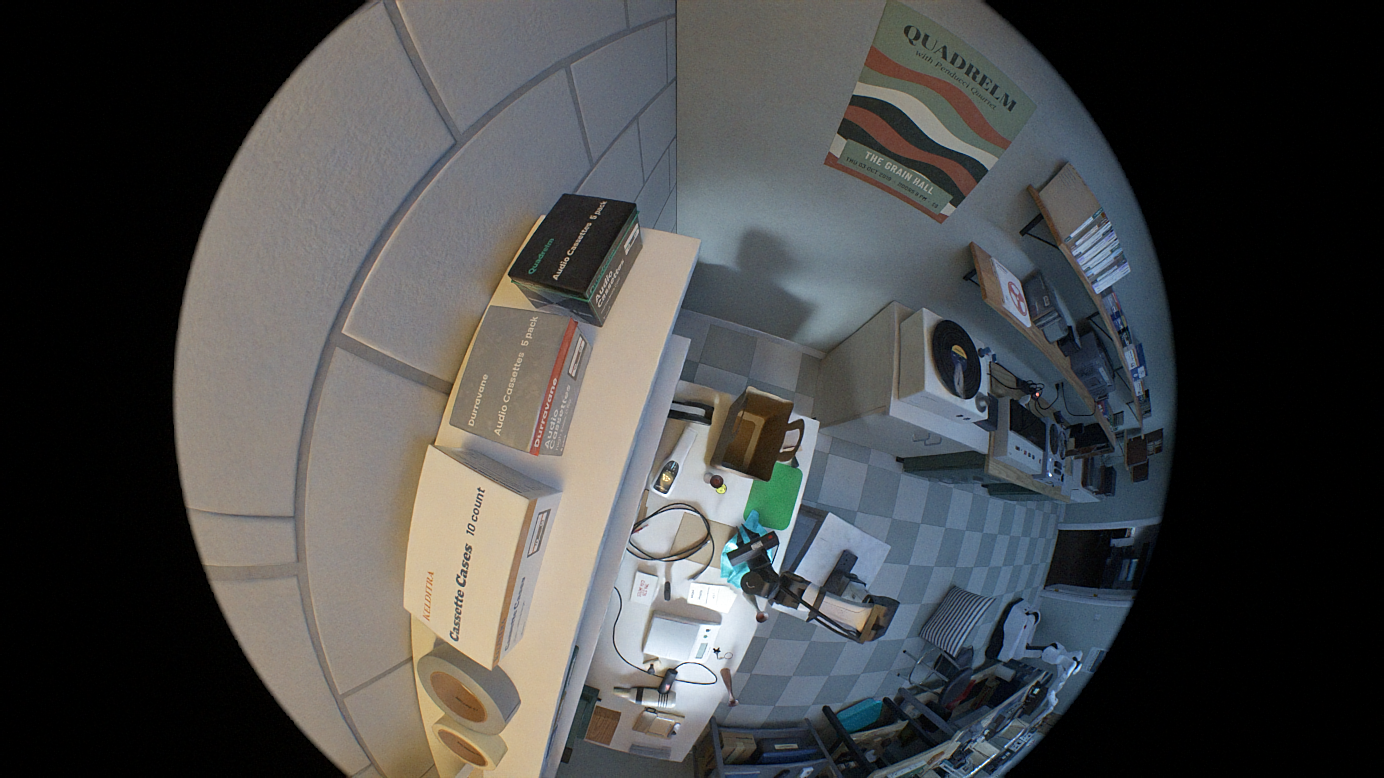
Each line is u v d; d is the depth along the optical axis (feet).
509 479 0.738
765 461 2.615
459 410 0.696
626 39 0.863
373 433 0.616
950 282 2.639
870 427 4.059
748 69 1.424
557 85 0.746
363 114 0.200
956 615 3.781
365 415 0.577
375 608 0.555
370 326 0.534
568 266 0.783
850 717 3.982
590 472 0.889
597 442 0.908
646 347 0.972
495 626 0.566
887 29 0.566
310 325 0.336
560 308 0.922
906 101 1.099
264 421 0.223
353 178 0.293
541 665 0.733
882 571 4.996
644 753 2.211
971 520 5.103
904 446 4.407
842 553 2.889
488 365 0.722
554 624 0.776
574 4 0.438
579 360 0.876
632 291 1.016
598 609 1.647
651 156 2.004
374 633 0.510
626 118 1.374
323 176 0.205
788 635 4.770
